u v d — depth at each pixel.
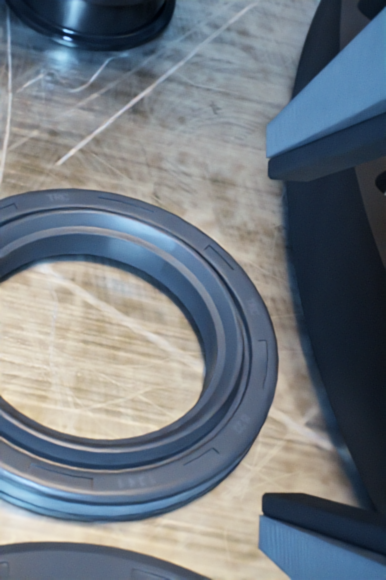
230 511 0.197
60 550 0.179
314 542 0.109
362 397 0.198
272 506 0.121
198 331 0.216
